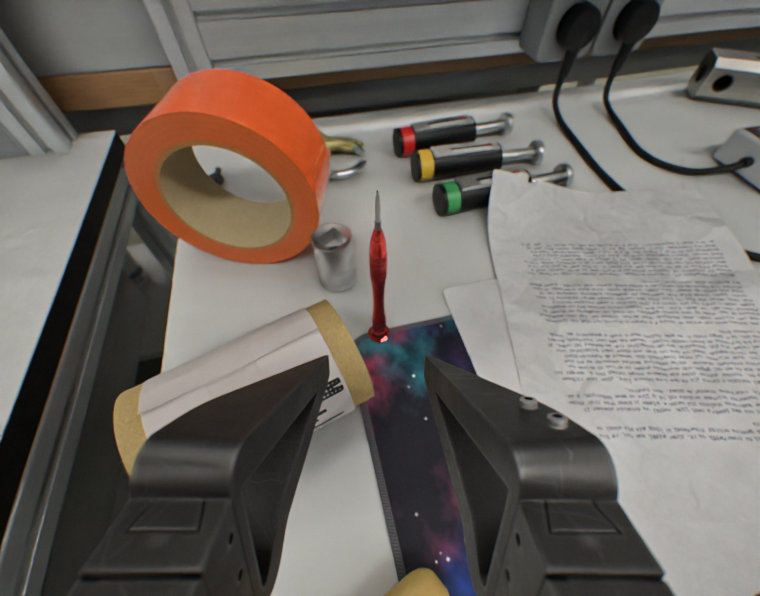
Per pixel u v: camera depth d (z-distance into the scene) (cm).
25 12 35.0
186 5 33.0
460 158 34.8
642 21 37.9
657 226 32.1
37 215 33.4
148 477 6.5
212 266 29.8
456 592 17.3
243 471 7.0
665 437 21.5
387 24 38.0
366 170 37.7
